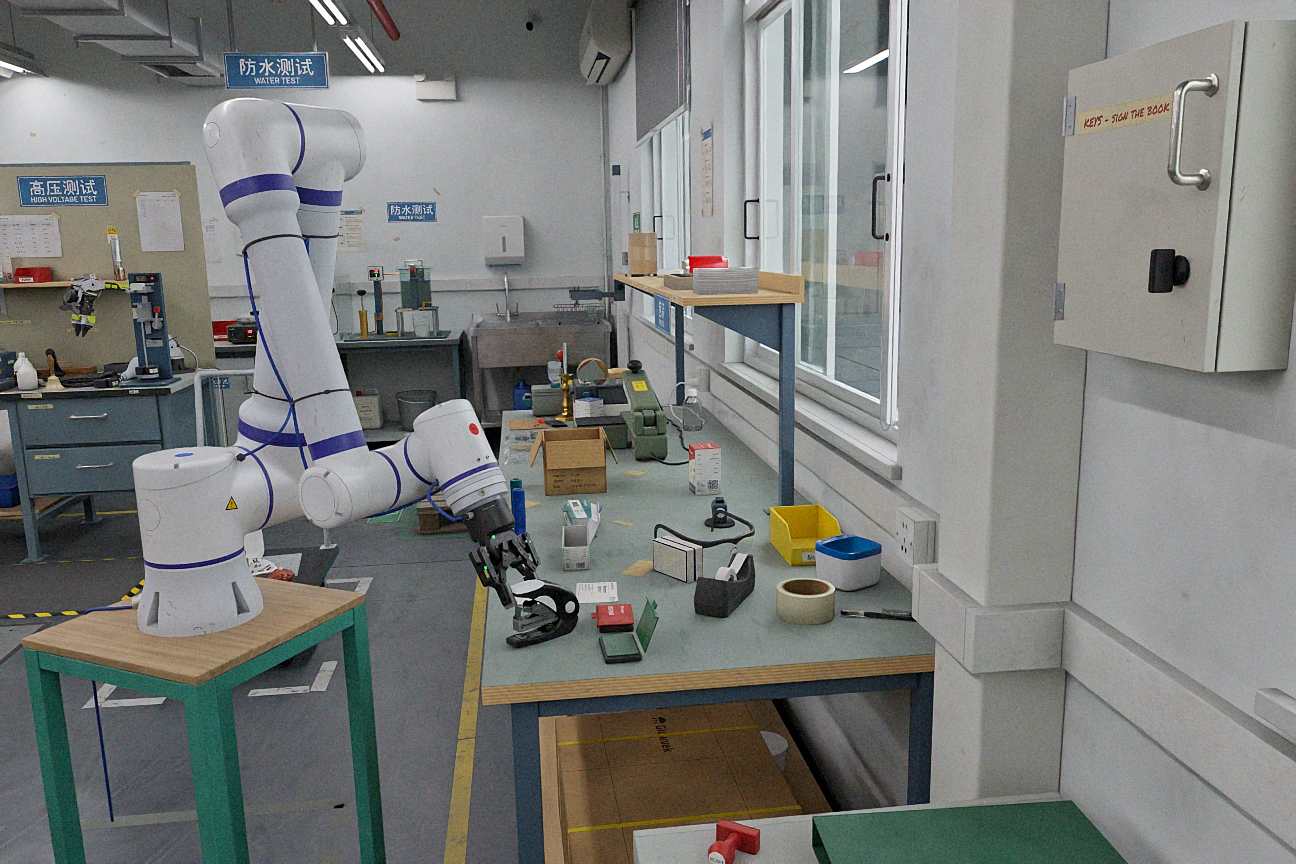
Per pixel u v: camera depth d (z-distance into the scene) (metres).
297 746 2.922
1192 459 1.052
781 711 2.841
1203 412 1.031
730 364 3.394
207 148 1.528
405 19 6.906
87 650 1.603
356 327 7.252
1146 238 0.976
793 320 2.230
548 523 2.274
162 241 5.179
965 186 1.282
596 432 2.658
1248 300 0.897
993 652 1.268
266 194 1.519
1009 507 1.261
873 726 2.091
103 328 5.225
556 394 3.622
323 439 1.540
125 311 5.223
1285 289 0.899
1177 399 1.071
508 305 7.282
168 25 5.193
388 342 6.565
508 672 1.495
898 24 1.992
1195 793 1.071
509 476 2.734
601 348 6.888
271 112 1.554
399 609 3.996
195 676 1.499
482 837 2.458
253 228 1.529
